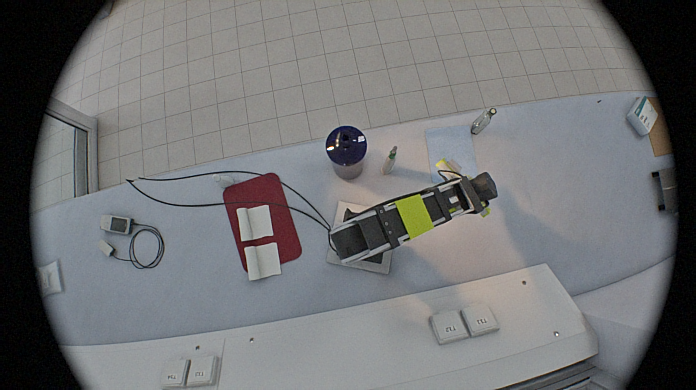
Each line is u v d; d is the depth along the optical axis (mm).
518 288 820
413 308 827
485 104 1859
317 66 1895
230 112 1866
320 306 866
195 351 809
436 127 922
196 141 1848
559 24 1931
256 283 875
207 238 890
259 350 792
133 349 831
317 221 886
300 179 908
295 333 819
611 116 925
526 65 1890
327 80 1884
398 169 909
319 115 1858
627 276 865
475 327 733
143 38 1944
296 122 1854
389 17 1933
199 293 872
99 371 772
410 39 1913
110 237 893
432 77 1881
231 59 1909
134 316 865
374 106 1862
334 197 901
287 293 871
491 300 807
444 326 749
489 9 1941
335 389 689
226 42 1925
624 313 623
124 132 1862
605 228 883
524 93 1867
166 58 1919
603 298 767
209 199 903
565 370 718
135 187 905
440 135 916
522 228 886
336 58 1901
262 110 1865
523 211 892
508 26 1925
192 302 869
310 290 871
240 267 880
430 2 1947
